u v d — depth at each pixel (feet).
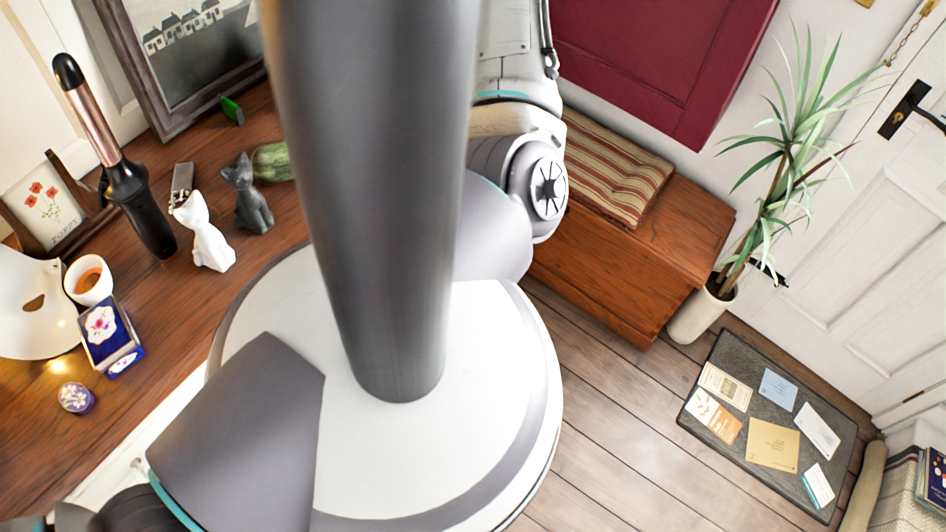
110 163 1.403
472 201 1.095
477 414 0.882
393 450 0.819
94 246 1.882
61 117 1.846
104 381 1.563
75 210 1.833
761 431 5.035
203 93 2.316
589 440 4.922
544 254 5.619
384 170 0.390
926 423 4.471
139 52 1.909
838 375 5.216
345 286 0.543
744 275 5.338
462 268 1.033
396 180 0.403
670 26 3.177
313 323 0.905
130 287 1.795
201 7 2.085
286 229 2.025
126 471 1.667
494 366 0.936
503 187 1.193
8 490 1.276
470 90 0.402
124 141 2.219
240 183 1.756
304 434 0.803
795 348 5.480
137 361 1.628
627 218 4.447
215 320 1.764
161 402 1.607
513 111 1.236
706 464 4.828
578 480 4.680
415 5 0.282
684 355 5.553
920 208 3.470
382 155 0.376
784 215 4.140
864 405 5.157
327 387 0.842
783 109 3.517
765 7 2.609
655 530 4.416
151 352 1.657
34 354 1.538
